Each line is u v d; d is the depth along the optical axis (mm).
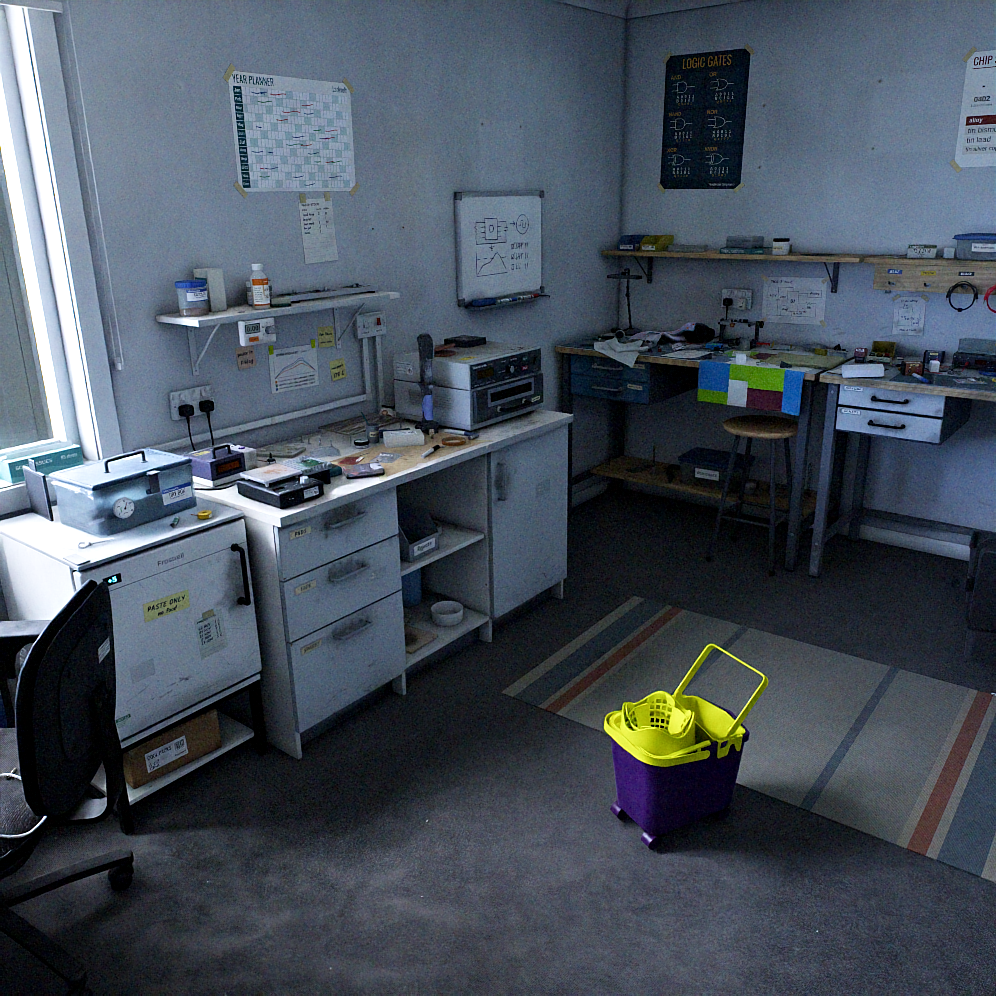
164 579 2266
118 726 2242
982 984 1853
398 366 3278
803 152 3919
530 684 3022
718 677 3039
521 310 4058
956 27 3439
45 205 2408
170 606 2295
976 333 3682
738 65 3992
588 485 4815
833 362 3651
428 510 3329
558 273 4227
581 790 2488
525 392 3317
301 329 3103
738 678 3030
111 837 2342
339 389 3293
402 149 3308
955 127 3531
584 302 4446
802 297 4090
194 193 2688
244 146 2790
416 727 2799
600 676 3062
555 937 1998
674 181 4330
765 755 2616
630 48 4288
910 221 3725
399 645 2885
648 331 4400
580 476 4593
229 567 2418
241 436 2992
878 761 2576
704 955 1942
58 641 1639
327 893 2139
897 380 3368
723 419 4506
